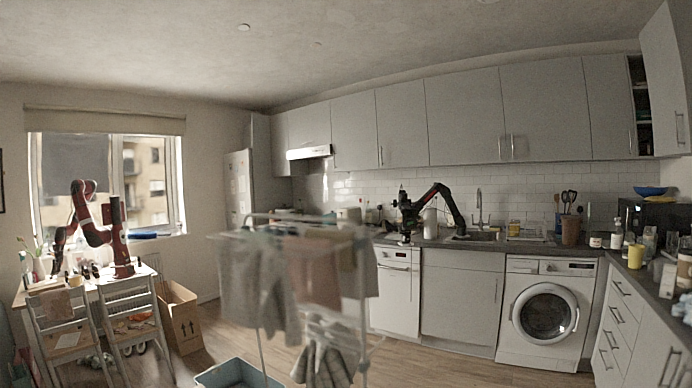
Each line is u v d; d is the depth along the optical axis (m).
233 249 0.853
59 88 1.716
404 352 1.995
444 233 2.150
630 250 0.922
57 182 1.870
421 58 2.202
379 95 2.329
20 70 1.266
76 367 1.480
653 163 1.373
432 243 1.875
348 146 2.557
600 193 1.638
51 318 1.027
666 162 1.256
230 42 1.727
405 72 2.505
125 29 1.276
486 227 2.196
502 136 1.790
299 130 2.895
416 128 2.167
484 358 1.764
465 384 1.528
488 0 1.257
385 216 2.754
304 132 2.856
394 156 2.301
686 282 0.621
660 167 1.342
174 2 1.164
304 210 3.380
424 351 1.977
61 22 0.999
